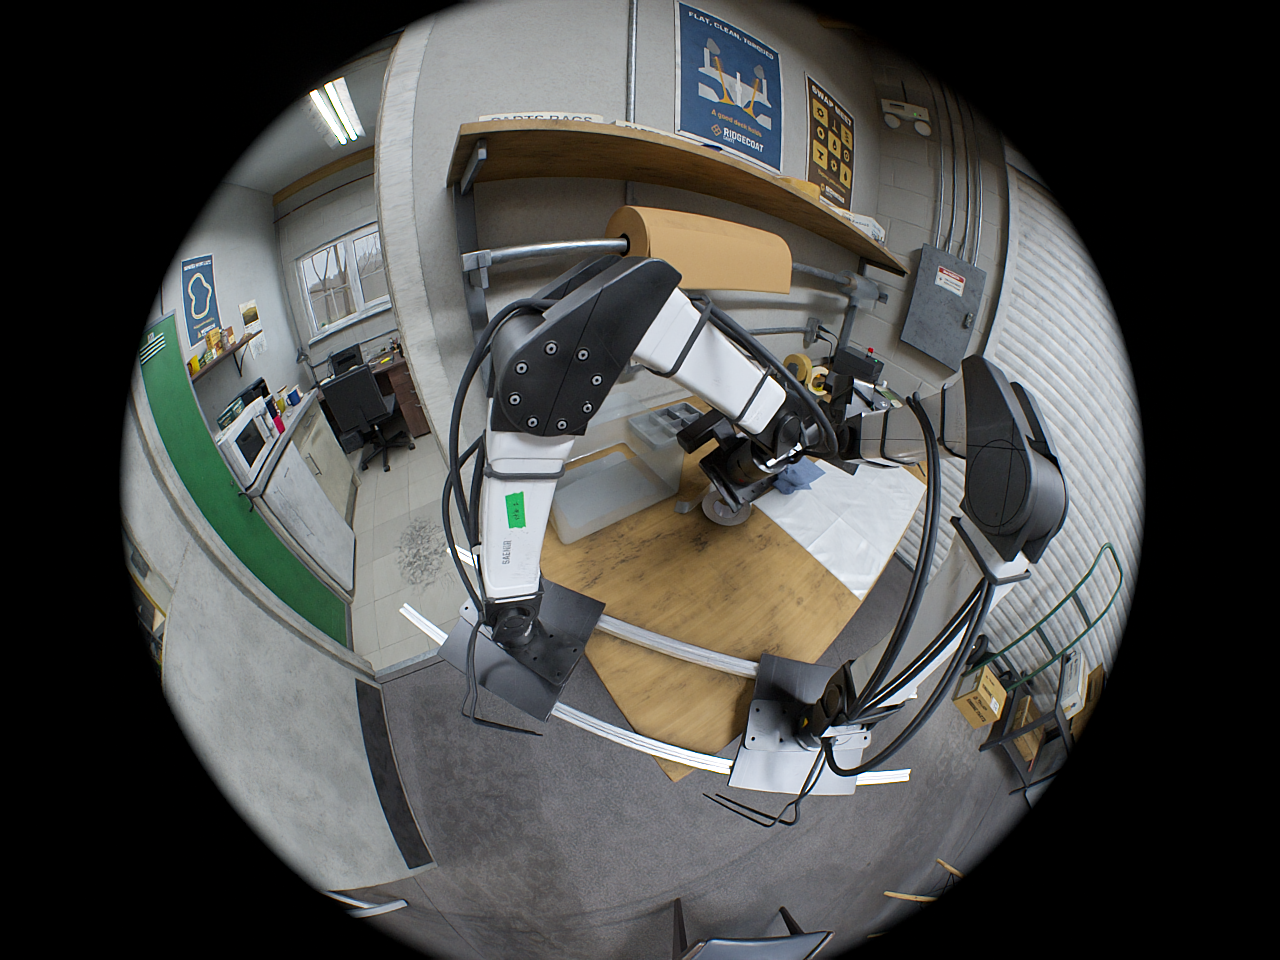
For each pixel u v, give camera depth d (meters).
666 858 0.564
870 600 1.335
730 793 0.760
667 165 0.335
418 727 0.864
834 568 0.510
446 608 1.313
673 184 0.473
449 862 0.415
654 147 0.253
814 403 0.186
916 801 0.459
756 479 0.407
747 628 0.439
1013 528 0.083
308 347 1.663
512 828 0.622
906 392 1.245
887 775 0.208
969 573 0.123
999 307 0.528
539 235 0.472
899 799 0.516
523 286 0.527
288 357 1.418
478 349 0.197
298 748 0.287
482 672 0.354
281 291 1.129
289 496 0.894
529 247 0.341
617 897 0.414
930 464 0.139
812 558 0.531
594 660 0.405
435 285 0.428
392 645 1.119
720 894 0.397
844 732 0.224
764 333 1.006
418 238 0.350
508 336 0.164
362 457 2.206
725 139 0.447
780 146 0.496
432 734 0.858
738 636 0.430
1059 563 0.447
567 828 0.656
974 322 0.689
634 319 0.154
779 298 0.932
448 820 0.581
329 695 0.582
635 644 0.425
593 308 0.141
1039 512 0.070
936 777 0.504
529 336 0.142
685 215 0.393
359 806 0.339
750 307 0.891
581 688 1.100
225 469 0.456
